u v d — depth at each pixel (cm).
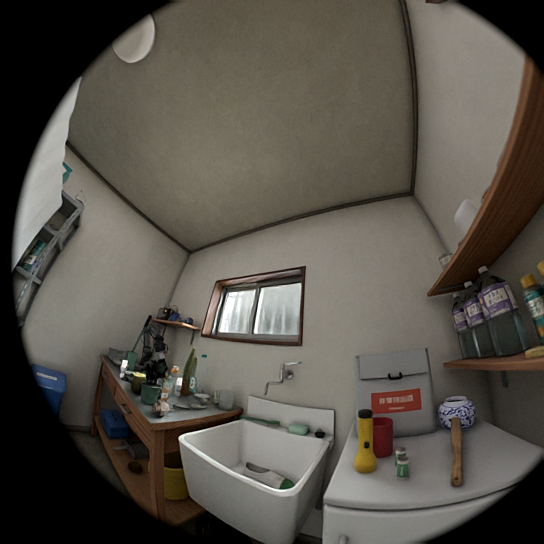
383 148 91.3
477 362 32.7
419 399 37.7
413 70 45.8
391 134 82.2
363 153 96.1
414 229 100.9
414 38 30.4
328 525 9.1
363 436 25.6
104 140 56.7
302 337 88.3
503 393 31.8
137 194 109.5
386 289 87.1
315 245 122.7
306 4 23.7
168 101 54.9
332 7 24.8
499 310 30.6
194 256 187.0
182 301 146.4
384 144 88.7
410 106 64.8
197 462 25.5
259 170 108.4
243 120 76.4
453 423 25.6
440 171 69.0
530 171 15.2
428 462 18.0
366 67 50.6
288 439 52.7
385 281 89.7
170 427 34.2
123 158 76.0
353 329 81.7
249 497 18.3
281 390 74.5
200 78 49.5
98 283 82.6
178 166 96.1
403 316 76.0
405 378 43.1
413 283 83.0
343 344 79.1
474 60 17.0
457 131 43.9
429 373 41.4
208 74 48.8
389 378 43.1
